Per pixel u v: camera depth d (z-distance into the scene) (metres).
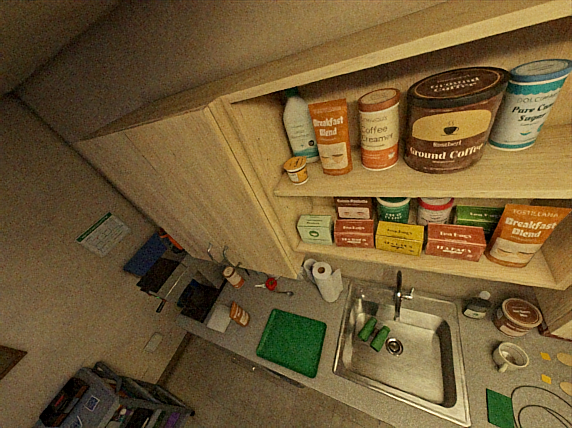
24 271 1.304
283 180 0.672
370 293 1.258
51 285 1.410
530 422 0.771
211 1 0.565
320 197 0.914
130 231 1.811
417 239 0.613
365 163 0.571
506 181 0.417
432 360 1.097
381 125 0.480
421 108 0.423
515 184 0.406
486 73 0.407
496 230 0.534
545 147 0.445
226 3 0.556
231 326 1.387
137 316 1.897
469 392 0.867
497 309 1.025
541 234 0.476
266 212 0.661
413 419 0.863
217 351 2.213
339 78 0.569
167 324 2.154
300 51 0.566
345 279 1.369
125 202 1.767
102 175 1.606
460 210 0.635
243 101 0.510
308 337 1.194
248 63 0.644
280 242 0.752
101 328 1.666
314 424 1.604
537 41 0.406
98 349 1.656
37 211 1.339
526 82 0.389
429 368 1.079
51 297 1.413
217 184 0.603
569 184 0.373
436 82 0.447
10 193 1.242
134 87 0.874
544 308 0.571
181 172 0.625
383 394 0.942
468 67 0.448
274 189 0.652
